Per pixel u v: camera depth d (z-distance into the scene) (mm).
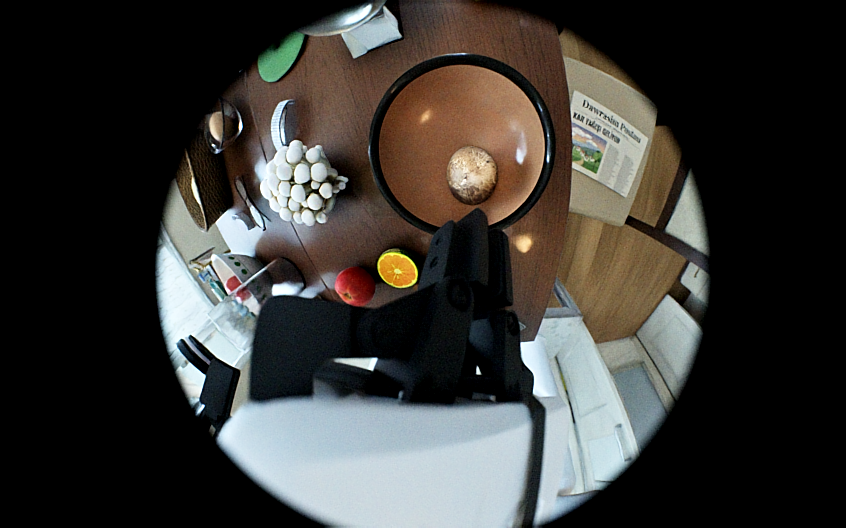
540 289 228
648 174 486
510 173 125
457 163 112
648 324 1031
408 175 139
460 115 109
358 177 179
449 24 69
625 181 281
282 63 82
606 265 887
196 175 118
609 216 354
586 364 897
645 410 1010
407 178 140
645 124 173
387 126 104
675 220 184
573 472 159
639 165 242
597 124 231
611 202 331
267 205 218
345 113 134
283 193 120
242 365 987
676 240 189
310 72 100
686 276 611
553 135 80
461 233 66
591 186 328
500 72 66
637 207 616
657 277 801
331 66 98
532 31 59
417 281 241
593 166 294
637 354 1466
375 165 115
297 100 121
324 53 87
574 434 772
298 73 98
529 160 108
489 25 64
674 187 172
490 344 59
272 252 286
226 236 295
